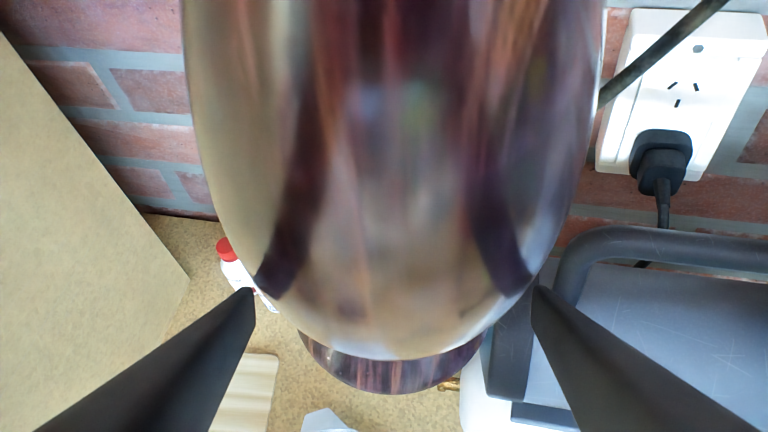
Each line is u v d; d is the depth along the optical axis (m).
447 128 0.079
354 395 0.525
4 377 0.394
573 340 0.122
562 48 0.079
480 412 0.404
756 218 0.467
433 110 0.076
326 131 0.080
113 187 0.483
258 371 0.545
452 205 0.091
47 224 0.417
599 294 0.317
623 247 0.259
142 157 0.597
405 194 0.087
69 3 0.442
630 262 0.561
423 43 0.069
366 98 0.074
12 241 0.388
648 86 0.349
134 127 0.557
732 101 0.346
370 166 0.083
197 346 0.116
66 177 0.430
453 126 0.079
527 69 0.077
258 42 0.074
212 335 0.123
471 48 0.071
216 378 0.123
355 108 0.076
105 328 0.493
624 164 0.408
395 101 0.075
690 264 0.257
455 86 0.074
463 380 0.423
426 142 0.080
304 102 0.077
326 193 0.089
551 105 0.085
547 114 0.086
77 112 0.562
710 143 0.377
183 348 0.114
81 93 0.531
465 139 0.081
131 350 0.532
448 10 0.067
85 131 0.581
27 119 0.389
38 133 0.400
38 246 0.411
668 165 0.359
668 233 0.257
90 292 0.470
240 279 0.567
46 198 0.413
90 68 0.501
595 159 0.427
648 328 0.303
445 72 0.072
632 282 0.322
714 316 0.301
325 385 0.533
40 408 0.429
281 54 0.073
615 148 0.400
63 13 0.452
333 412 0.517
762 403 0.289
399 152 0.081
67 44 0.481
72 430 0.084
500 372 0.321
